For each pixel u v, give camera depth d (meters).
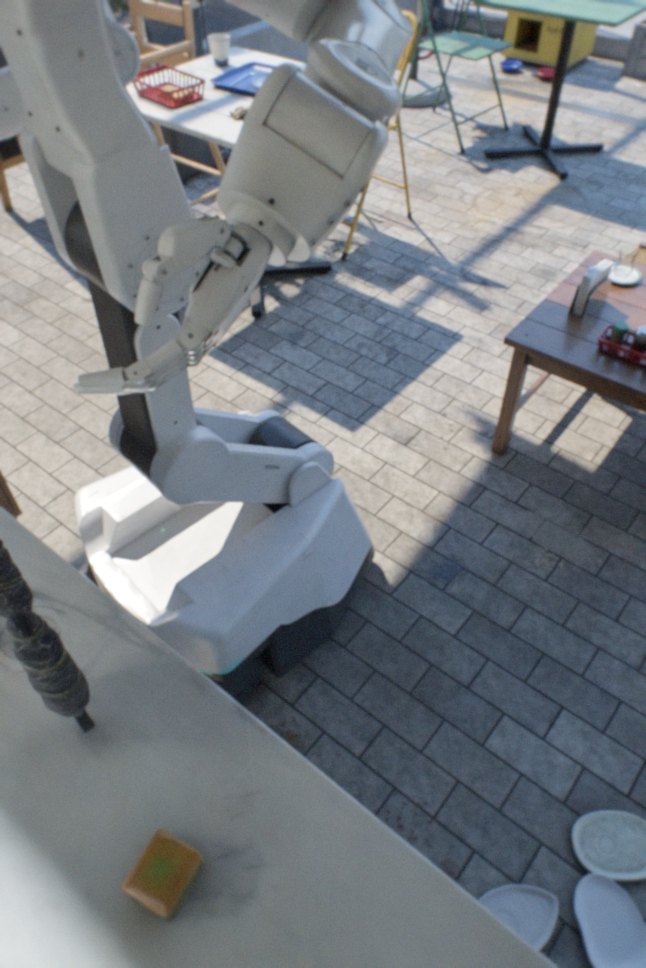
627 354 1.833
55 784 0.546
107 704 0.591
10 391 2.469
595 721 1.610
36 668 0.411
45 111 0.871
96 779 0.549
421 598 1.848
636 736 1.584
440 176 3.618
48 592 0.670
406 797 1.501
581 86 4.505
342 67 0.523
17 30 0.785
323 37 0.721
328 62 0.524
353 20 0.690
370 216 3.328
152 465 1.285
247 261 0.484
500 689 1.668
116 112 0.879
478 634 1.771
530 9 3.095
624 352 1.799
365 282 2.925
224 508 1.676
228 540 1.609
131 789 0.543
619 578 1.881
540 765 1.543
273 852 0.510
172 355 0.474
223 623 1.369
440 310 2.773
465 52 3.577
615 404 2.368
